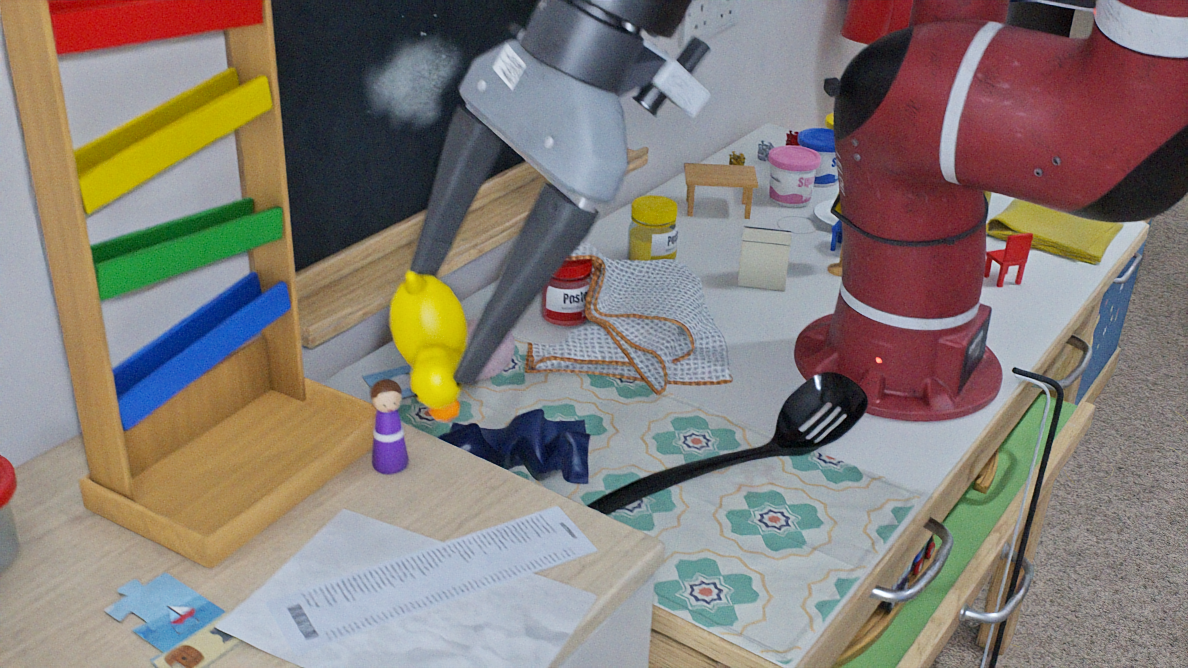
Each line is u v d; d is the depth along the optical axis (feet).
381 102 4.064
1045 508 6.201
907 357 4.116
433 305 2.299
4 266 3.171
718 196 5.569
